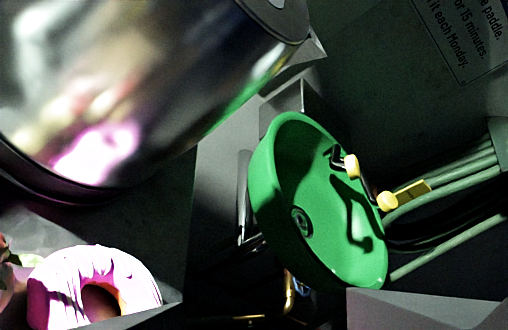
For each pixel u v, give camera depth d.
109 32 0.269
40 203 0.379
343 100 0.835
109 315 0.396
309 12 0.690
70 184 0.354
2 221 0.349
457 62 0.790
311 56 0.351
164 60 0.281
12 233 0.353
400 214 0.935
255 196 0.627
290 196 0.754
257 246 0.780
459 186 0.884
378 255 0.823
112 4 0.260
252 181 0.633
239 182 0.869
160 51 0.276
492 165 0.871
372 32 0.732
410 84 0.821
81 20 0.267
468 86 0.838
